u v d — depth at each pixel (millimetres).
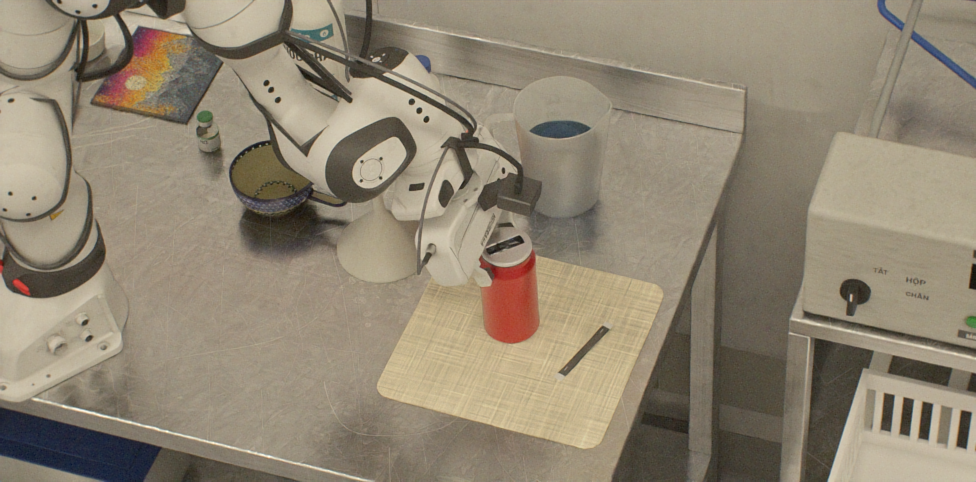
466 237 2985
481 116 3417
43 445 3674
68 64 2866
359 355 3139
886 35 3269
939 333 2772
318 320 3181
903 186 2716
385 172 2886
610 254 3233
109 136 3427
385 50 2906
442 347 3138
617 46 3444
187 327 3185
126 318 3197
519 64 3412
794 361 2871
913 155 2747
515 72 3426
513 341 3129
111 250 3282
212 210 3322
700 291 3552
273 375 3124
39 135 2887
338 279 3227
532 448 3025
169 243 3285
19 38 2792
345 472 3015
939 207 2692
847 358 3205
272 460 3038
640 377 3092
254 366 3135
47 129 2901
